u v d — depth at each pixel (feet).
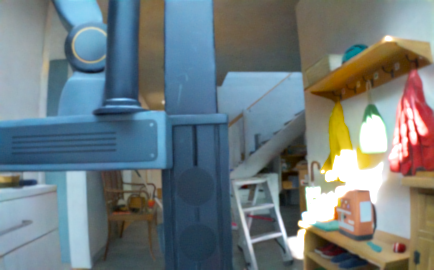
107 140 1.339
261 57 14.700
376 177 5.754
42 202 3.242
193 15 1.681
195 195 1.550
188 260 1.518
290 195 19.139
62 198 8.701
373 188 5.856
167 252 1.525
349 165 6.476
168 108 1.636
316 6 8.110
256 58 14.829
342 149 6.535
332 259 5.807
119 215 9.091
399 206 5.021
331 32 7.377
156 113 1.356
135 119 1.352
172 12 1.683
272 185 16.963
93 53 1.859
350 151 6.545
